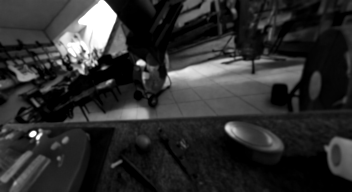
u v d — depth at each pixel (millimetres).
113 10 143
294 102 724
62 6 2279
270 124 189
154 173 200
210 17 2650
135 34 174
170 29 164
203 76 1460
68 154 290
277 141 142
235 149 173
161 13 143
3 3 1561
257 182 141
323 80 413
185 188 165
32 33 2545
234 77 1183
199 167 180
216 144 198
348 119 155
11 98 1828
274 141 144
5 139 799
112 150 289
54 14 2419
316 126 162
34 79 2168
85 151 284
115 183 214
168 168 197
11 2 1608
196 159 191
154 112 1249
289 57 1082
